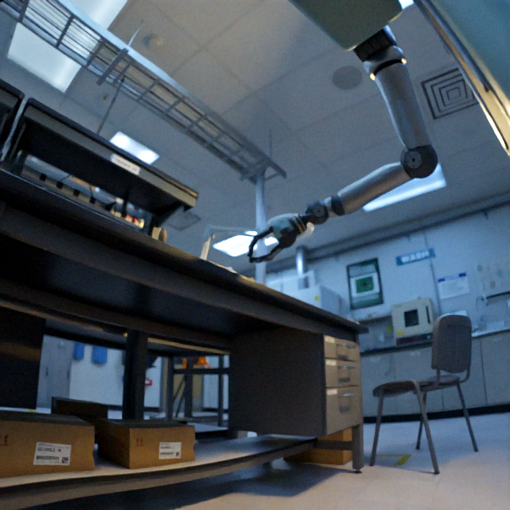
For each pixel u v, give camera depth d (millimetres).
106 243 645
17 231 487
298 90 2387
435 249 4033
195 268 782
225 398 5569
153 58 2029
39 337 1359
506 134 217
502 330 2691
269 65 2157
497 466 1116
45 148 1094
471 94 2195
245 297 1003
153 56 2011
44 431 652
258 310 1041
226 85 2336
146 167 1287
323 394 1243
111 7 1597
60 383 3333
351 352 1536
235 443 1433
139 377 1339
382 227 4558
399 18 1699
